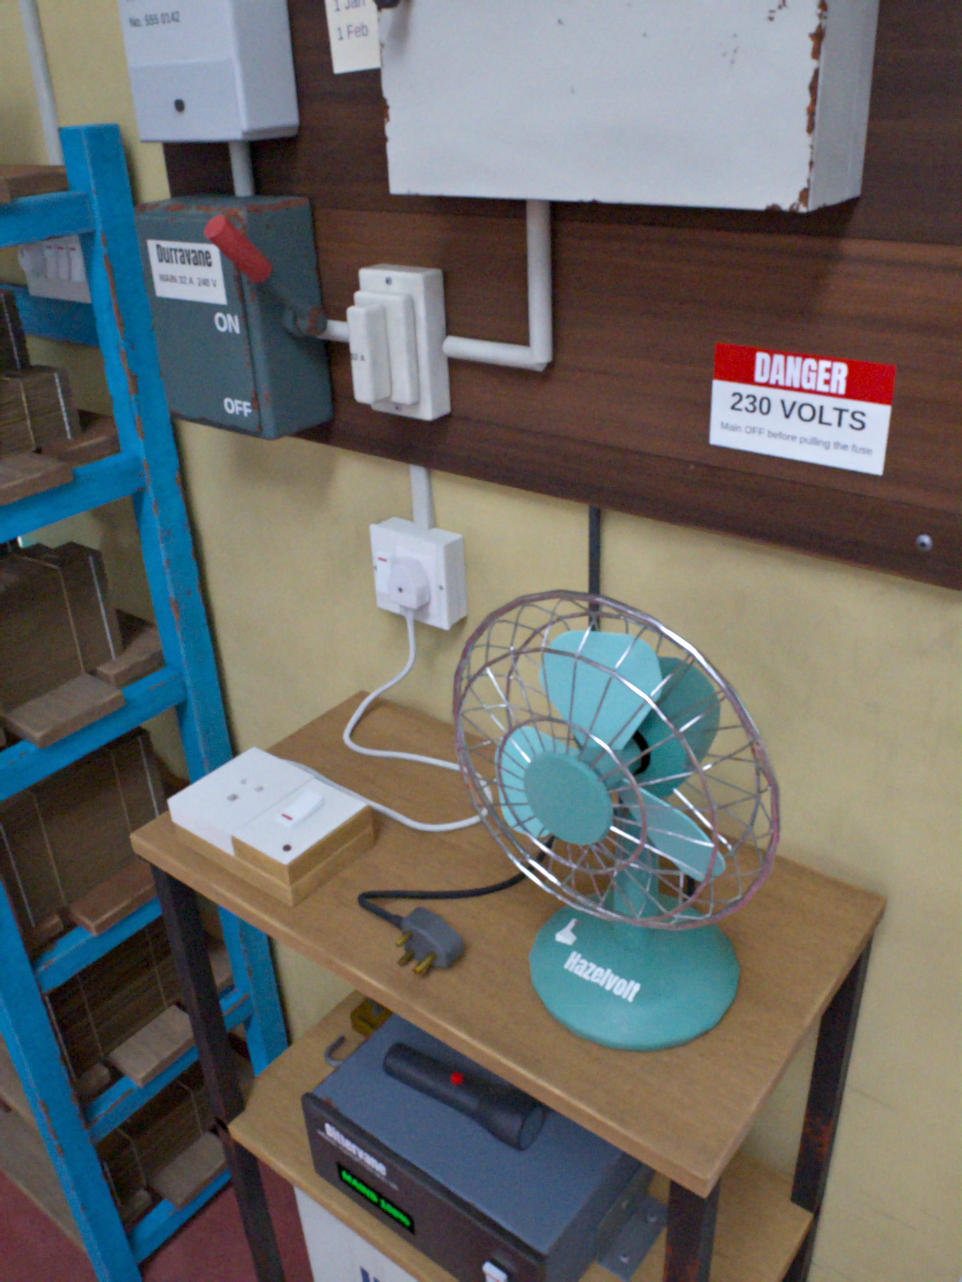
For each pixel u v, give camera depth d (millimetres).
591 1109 692
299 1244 1615
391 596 1034
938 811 825
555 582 976
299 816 897
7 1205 1686
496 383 902
